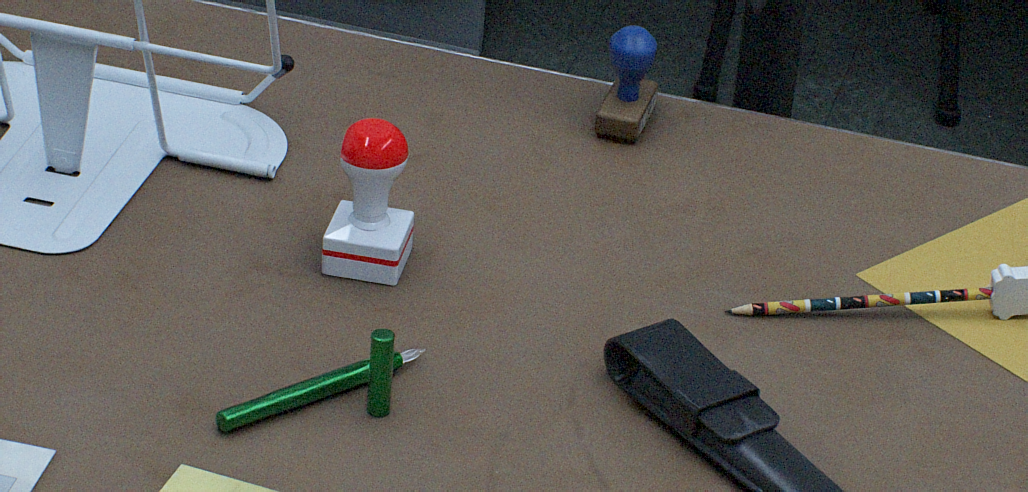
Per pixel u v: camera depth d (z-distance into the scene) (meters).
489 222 1.830
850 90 3.555
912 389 1.710
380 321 1.730
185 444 1.617
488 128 1.926
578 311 1.754
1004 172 1.925
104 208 1.807
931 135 3.478
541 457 1.630
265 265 1.771
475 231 1.820
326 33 2.018
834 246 1.835
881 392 1.705
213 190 1.838
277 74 1.877
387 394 1.644
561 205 1.852
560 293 1.768
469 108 1.946
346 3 3.565
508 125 1.931
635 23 3.659
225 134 1.891
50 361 1.673
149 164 1.854
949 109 3.491
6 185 1.817
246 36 2.006
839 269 1.813
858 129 3.477
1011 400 1.708
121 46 1.781
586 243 1.817
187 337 1.702
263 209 1.824
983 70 3.621
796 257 1.821
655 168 1.898
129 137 1.875
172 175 1.850
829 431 1.669
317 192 1.845
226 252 1.780
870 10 3.733
